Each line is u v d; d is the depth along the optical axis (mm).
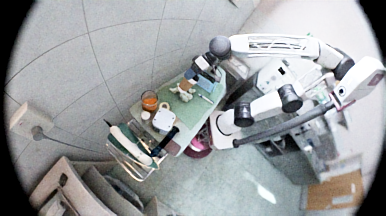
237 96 1440
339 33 384
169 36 399
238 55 372
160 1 219
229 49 338
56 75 113
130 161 947
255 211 1121
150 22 264
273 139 1435
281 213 1212
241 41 316
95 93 271
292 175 1489
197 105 647
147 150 402
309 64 892
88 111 280
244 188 1303
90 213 144
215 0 383
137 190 817
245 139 711
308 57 241
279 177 1717
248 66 1509
